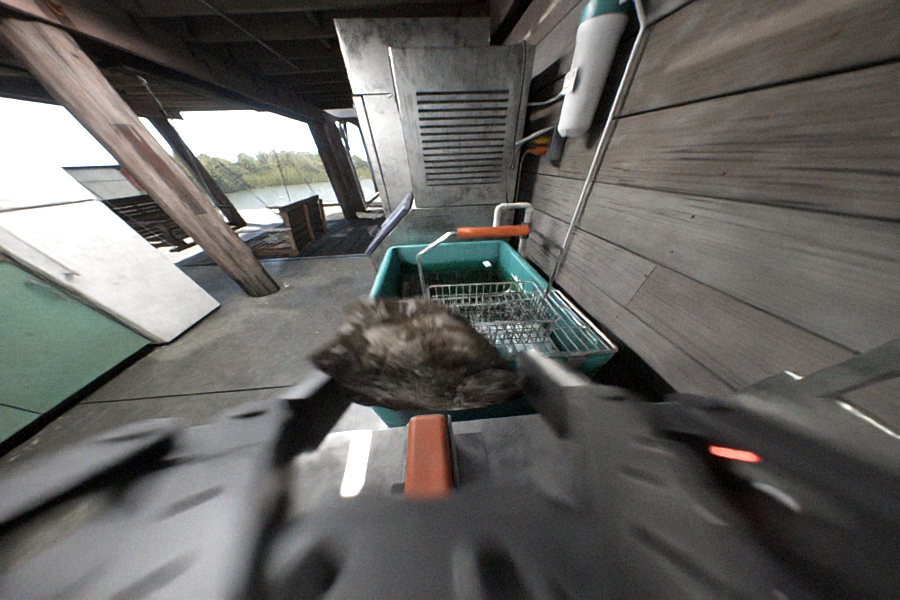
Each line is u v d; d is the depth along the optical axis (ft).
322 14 5.230
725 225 1.381
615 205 2.177
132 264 4.797
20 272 3.591
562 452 0.986
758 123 1.196
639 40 1.701
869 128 0.903
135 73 4.855
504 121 3.051
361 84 4.422
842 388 0.801
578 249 2.818
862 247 0.948
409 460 0.596
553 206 3.264
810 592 0.637
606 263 2.384
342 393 0.258
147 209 9.718
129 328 4.823
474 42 4.149
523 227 1.304
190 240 12.952
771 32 1.116
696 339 1.618
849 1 0.911
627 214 2.057
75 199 4.131
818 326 1.084
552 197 3.261
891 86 0.851
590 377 1.897
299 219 9.059
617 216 2.170
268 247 8.950
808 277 1.096
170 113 12.052
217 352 5.093
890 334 0.912
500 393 0.284
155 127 11.847
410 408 0.260
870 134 0.902
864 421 0.796
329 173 14.047
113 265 4.513
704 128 1.425
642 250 1.953
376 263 4.490
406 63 2.592
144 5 4.276
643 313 2.019
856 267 0.967
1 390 3.323
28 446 3.476
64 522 2.708
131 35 4.280
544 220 3.572
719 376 1.508
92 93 3.833
